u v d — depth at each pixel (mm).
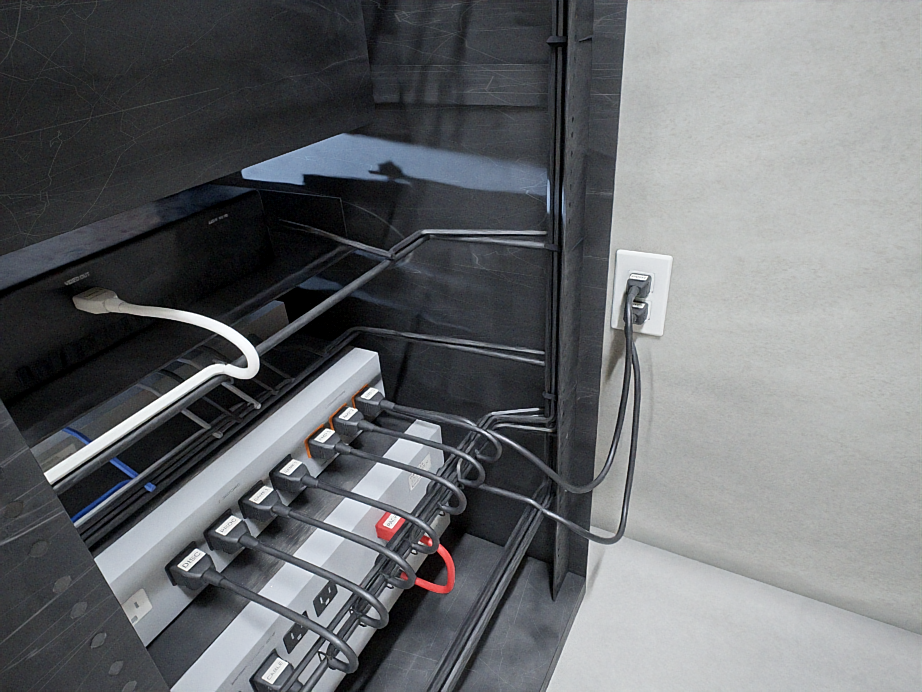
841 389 722
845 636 845
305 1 469
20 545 168
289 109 476
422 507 597
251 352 392
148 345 494
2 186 313
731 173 662
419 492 730
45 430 402
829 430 755
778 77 599
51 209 336
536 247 590
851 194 619
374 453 708
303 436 637
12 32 303
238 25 419
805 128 609
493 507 878
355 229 737
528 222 621
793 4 565
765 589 916
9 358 423
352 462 697
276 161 743
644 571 957
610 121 530
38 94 319
